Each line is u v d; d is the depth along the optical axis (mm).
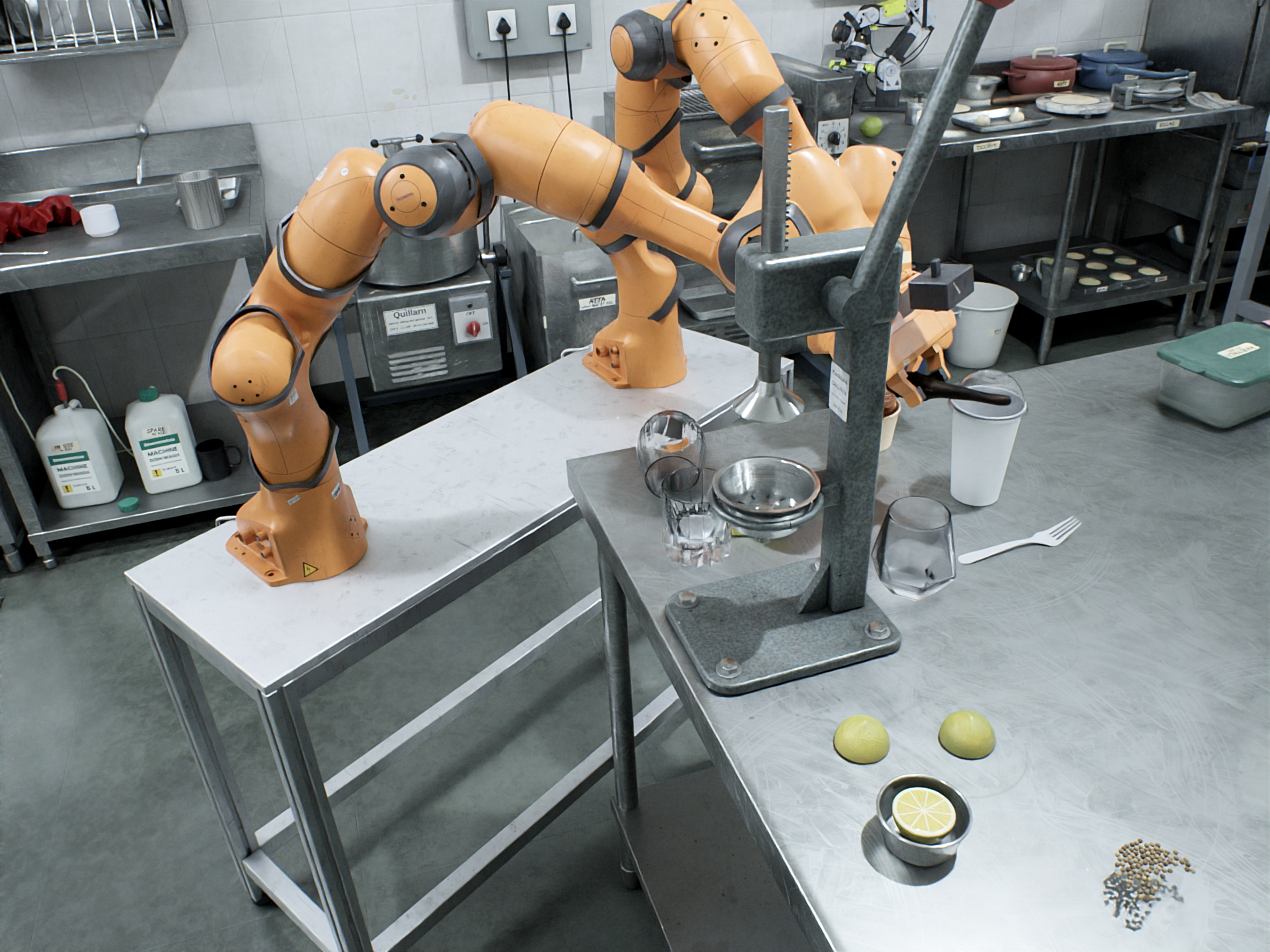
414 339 2974
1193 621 1076
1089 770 908
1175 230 4160
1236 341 1483
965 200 3930
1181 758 914
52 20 2796
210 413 3346
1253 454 1365
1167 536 1211
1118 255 3952
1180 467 1345
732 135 3014
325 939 1636
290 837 1854
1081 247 4048
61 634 2567
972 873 821
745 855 1649
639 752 2145
